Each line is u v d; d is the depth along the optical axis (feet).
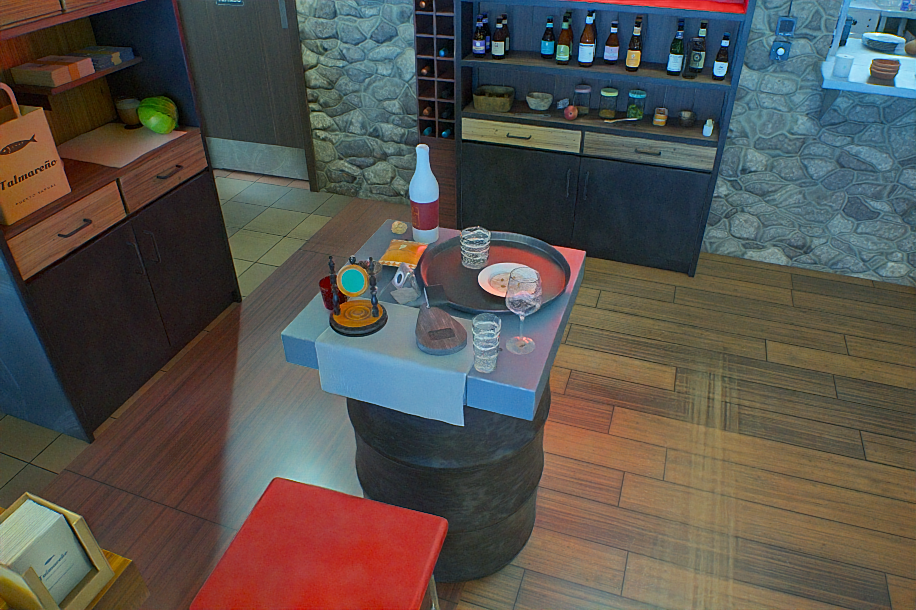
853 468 7.575
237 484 7.460
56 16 6.420
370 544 4.187
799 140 10.205
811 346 9.504
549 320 5.146
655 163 10.290
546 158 10.787
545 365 4.715
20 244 6.551
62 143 8.373
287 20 11.965
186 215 8.905
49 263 6.935
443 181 11.830
